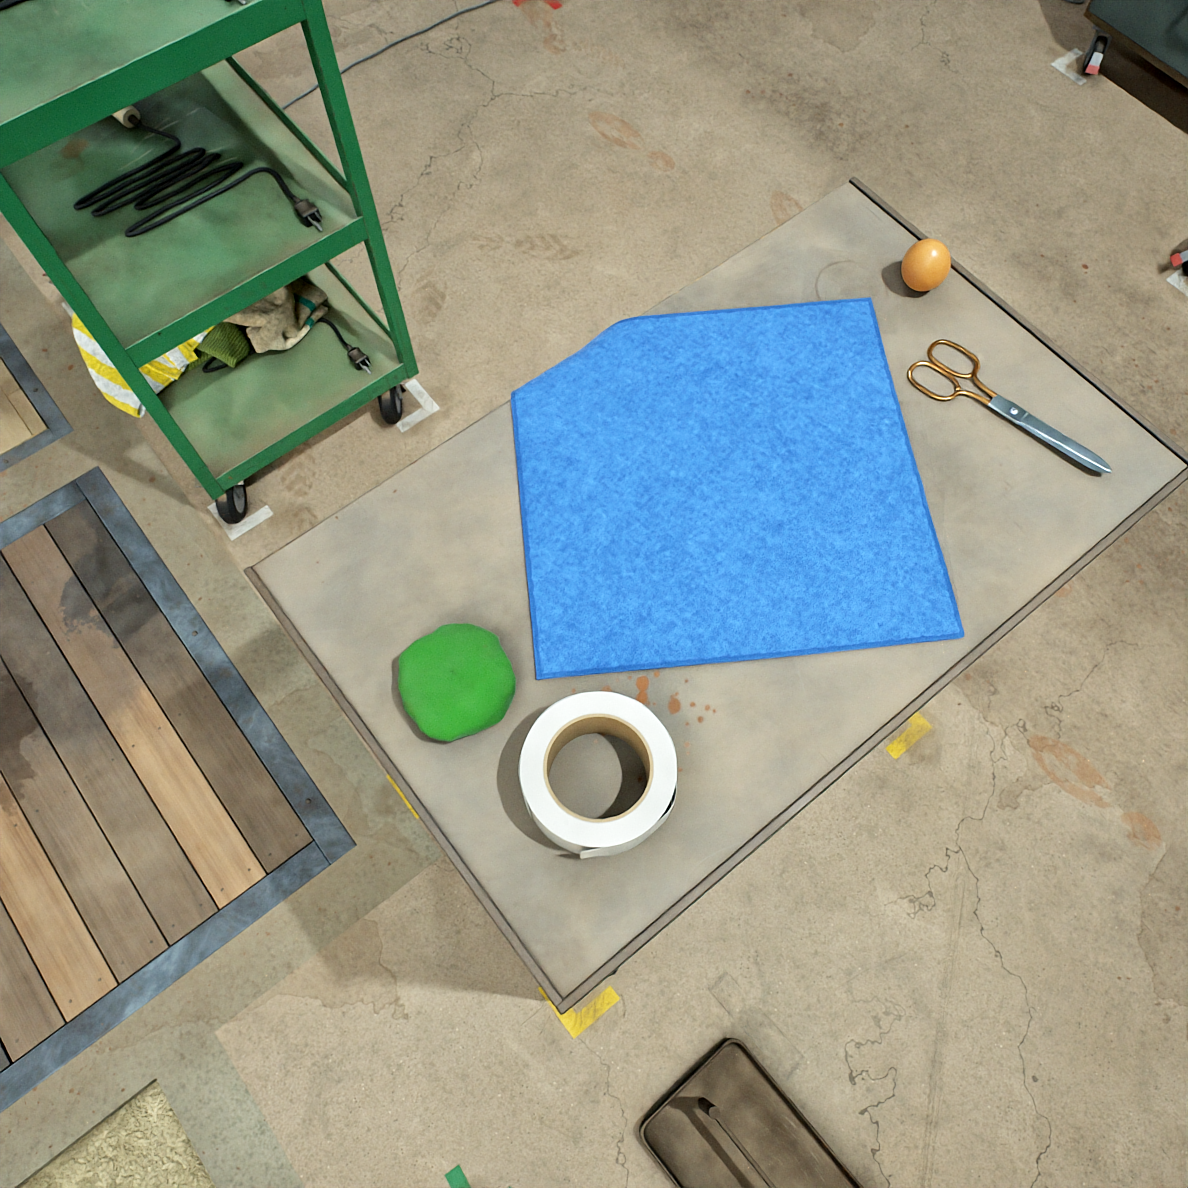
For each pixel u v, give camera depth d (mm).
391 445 1867
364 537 840
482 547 836
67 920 1519
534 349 1959
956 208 2113
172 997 1475
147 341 1347
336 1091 1426
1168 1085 1433
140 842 1567
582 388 899
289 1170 1385
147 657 1693
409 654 769
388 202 2113
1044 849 1568
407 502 854
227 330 1785
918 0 2381
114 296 1400
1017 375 910
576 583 820
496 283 2025
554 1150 1396
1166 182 2145
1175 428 1889
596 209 2108
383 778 1610
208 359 1788
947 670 793
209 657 1694
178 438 1527
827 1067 1441
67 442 1867
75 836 1571
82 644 1702
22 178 1490
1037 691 1675
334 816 1585
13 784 1604
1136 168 2162
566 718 727
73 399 1906
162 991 1479
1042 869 1556
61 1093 1423
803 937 1513
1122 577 1762
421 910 1527
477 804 748
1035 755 1630
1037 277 2037
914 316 937
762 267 961
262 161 1506
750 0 2378
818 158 2170
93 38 1102
